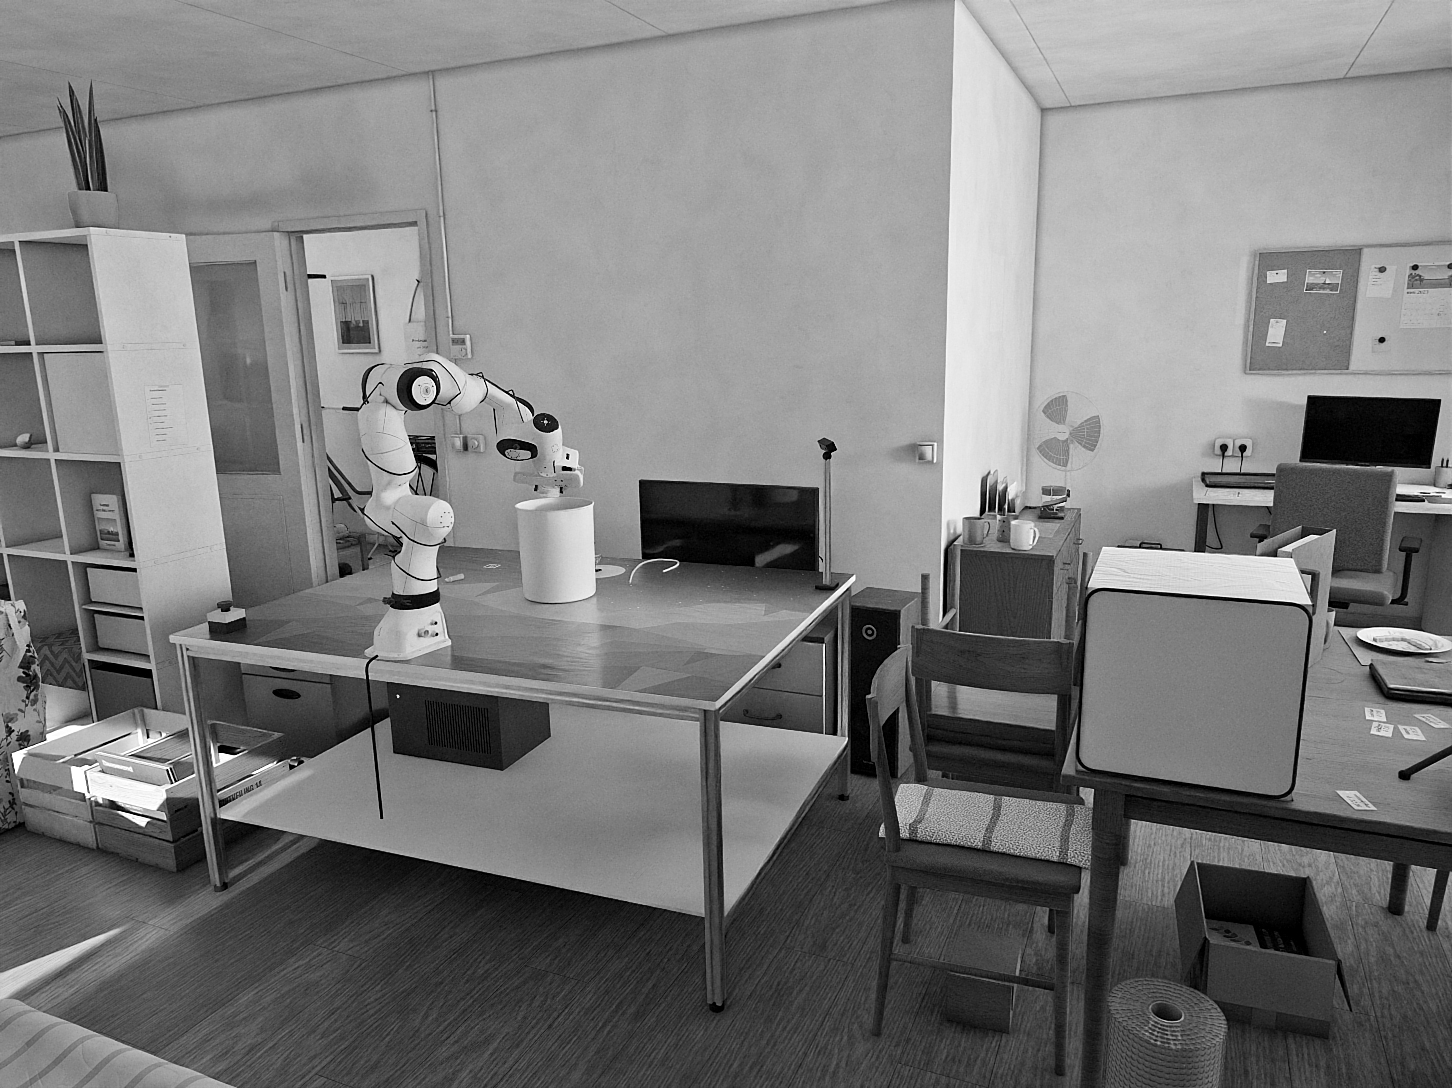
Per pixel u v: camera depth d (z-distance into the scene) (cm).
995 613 378.1
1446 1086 210.8
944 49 341.5
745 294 388.0
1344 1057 219.6
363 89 439.8
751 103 372.0
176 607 366.9
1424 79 461.8
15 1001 107.4
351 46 383.8
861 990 245.2
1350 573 437.0
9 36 361.4
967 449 410.3
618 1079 218.0
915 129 350.5
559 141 406.7
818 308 377.5
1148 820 188.7
